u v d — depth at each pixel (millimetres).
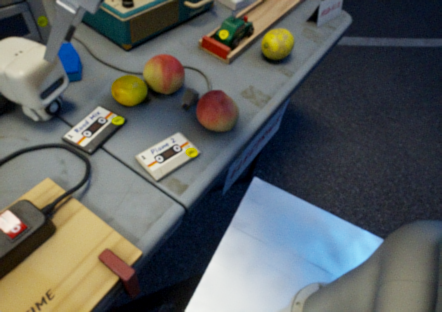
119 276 409
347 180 1551
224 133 622
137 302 1077
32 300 386
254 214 621
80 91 628
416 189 1587
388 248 327
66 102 605
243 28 784
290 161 1566
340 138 1723
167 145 567
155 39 773
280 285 545
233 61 770
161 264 1165
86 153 542
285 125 1718
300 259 580
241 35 797
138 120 606
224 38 754
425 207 1526
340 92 1975
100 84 649
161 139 587
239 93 702
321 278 565
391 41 2486
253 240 587
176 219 500
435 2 3071
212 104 565
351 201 1477
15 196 476
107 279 413
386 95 2034
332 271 576
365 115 1877
